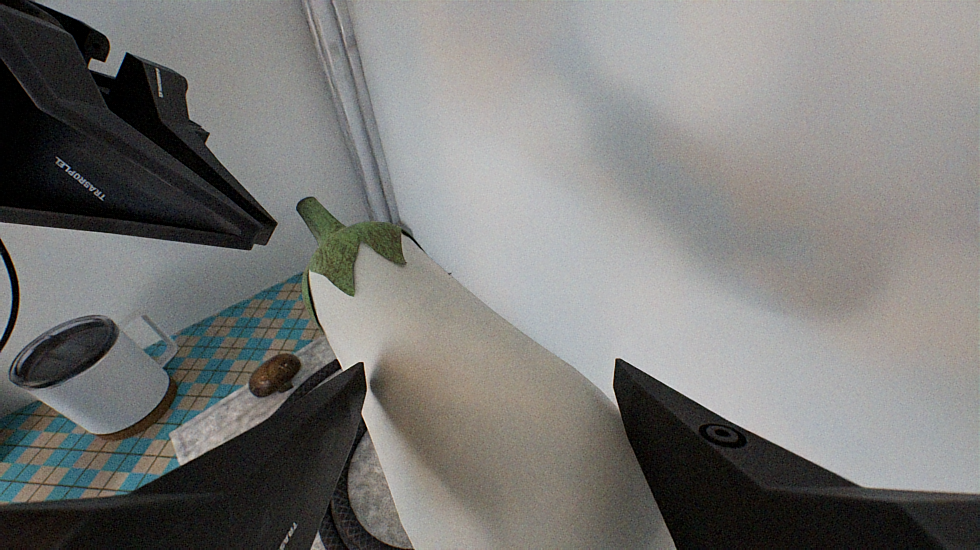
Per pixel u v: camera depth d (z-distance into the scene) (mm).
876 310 202
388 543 364
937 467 215
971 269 169
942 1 142
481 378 113
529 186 372
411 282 138
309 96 537
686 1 203
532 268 434
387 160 609
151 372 466
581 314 404
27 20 108
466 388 112
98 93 125
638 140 262
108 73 407
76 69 119
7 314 448
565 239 368
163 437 459
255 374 462
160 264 521
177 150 150
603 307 371
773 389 271
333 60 498
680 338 315
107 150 128
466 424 106
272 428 86
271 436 83
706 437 79
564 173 329
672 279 294
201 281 565
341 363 140
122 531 50
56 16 141
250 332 569
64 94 114
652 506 104
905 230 179
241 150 517
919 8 147
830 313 220
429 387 114
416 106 464
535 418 105
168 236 134
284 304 606
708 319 285
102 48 156
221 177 150
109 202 132
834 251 205
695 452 82
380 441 121
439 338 123
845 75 171
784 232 219
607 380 424
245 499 71
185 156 150
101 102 125
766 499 65
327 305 140
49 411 494
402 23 407
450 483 101
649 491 105
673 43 218
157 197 134
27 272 441
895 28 154
